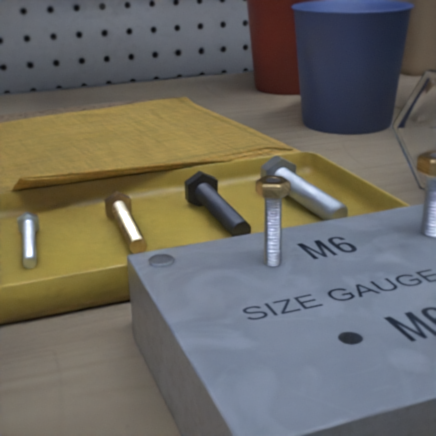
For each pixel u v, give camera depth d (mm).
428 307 210
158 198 386
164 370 219
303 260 243
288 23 612
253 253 249
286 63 629
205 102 624
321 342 194
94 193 379
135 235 320
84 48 691
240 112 586
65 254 322
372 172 434
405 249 249
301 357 188
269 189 226
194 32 724
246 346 193
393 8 530
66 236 341
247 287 225
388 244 253
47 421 219
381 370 181
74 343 260
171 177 392
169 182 392
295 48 622
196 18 719
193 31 723
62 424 217
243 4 732
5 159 447
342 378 178
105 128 512
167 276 234
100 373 242
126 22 696
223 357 189
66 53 687
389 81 504
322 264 239
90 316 279
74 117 543
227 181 404
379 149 478
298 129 532
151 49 714
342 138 506
